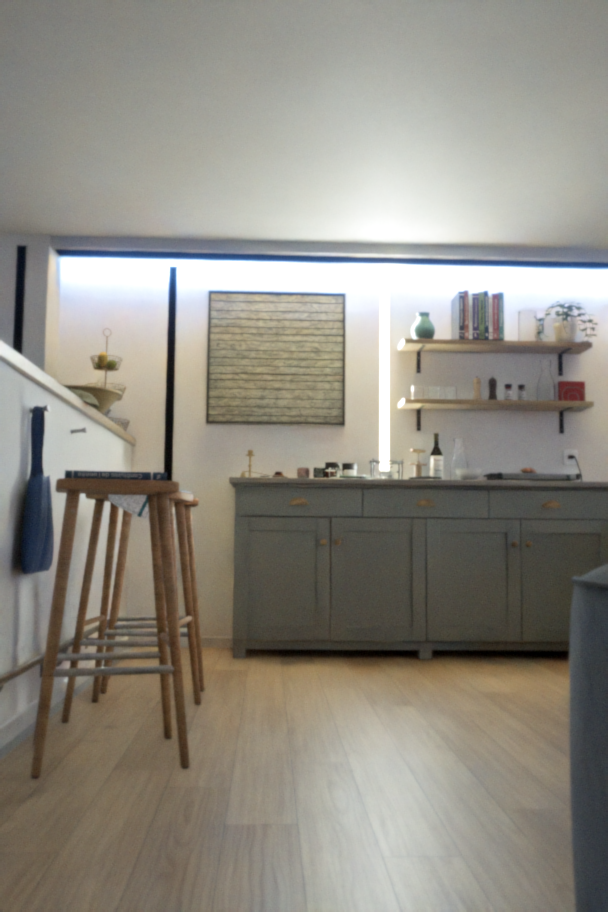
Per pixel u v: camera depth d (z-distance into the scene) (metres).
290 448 4.971
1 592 2.556
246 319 5.014
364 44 2.876
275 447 4.967
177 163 3.814
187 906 1.470
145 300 5.014
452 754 2.515
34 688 2.935
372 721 2.952
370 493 4.523
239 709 3.132
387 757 2.473
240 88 3.168
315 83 3.127
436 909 1.468
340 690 3.538
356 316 5.060
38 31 2.820
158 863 1.660
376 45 2.881
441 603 4.493
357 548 4.501
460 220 4.466
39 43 2.889
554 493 4.565
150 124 3.453
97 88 3.178
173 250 4.794
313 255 4.842
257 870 1.630
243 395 4.956
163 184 4.044
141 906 1.468
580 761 1.004
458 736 2.742
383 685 3.666
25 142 3.623
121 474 2.431
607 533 4.558
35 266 4.721
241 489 4.495
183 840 1.786
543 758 2.479
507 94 3.191
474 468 5.007
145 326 5.000
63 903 1.477
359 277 5.083
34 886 1.546
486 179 3.951
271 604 4.455
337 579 4.474
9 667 2.646
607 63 2.977
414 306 5.081
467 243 4.815
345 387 4.977
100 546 4.057
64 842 1.768
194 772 2.297
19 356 2.620
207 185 4.051
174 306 5.014
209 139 3.579
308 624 4.453
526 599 4.507
